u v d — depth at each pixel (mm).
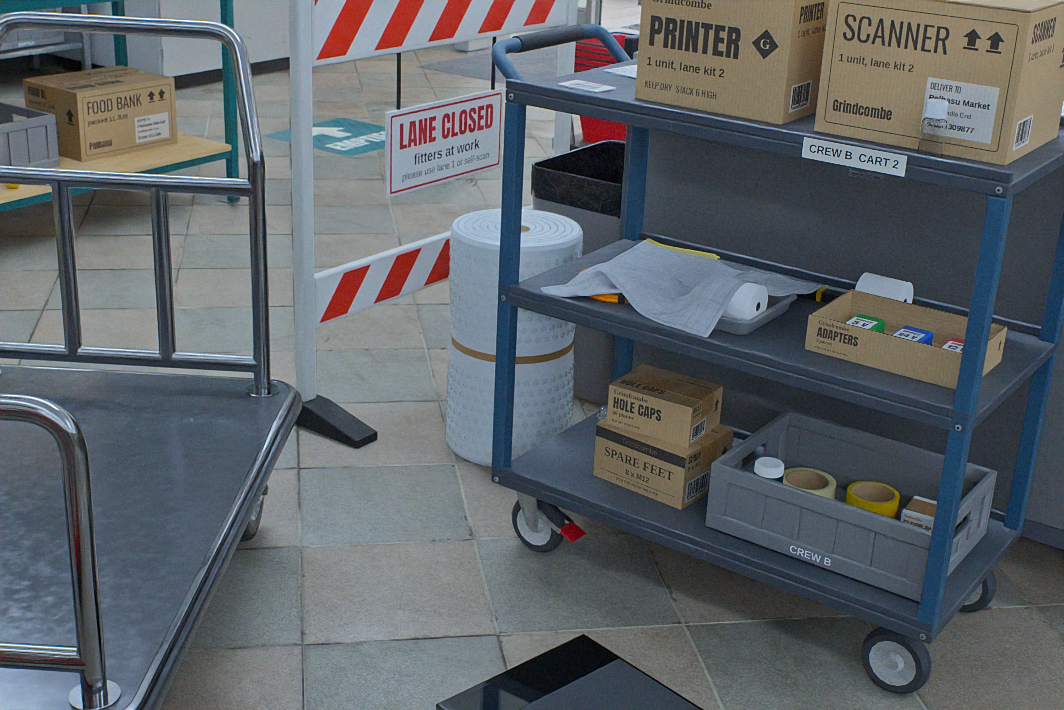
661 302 2480
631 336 2388
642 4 2312
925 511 2462
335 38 2986
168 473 2336
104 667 1753
